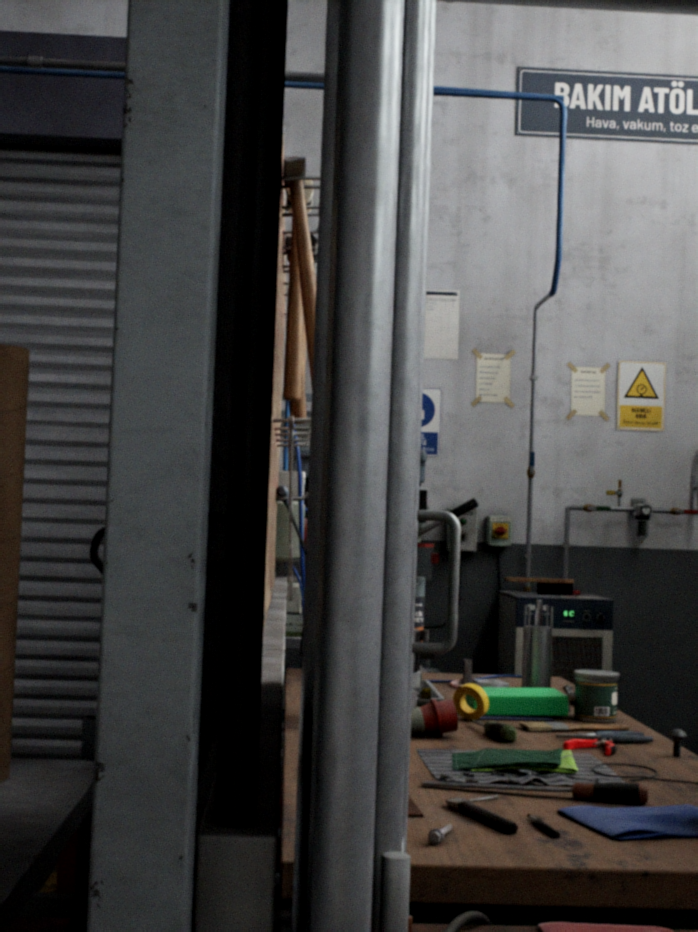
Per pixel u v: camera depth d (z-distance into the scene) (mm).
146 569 662
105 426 5404
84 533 5362
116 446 664
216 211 681
